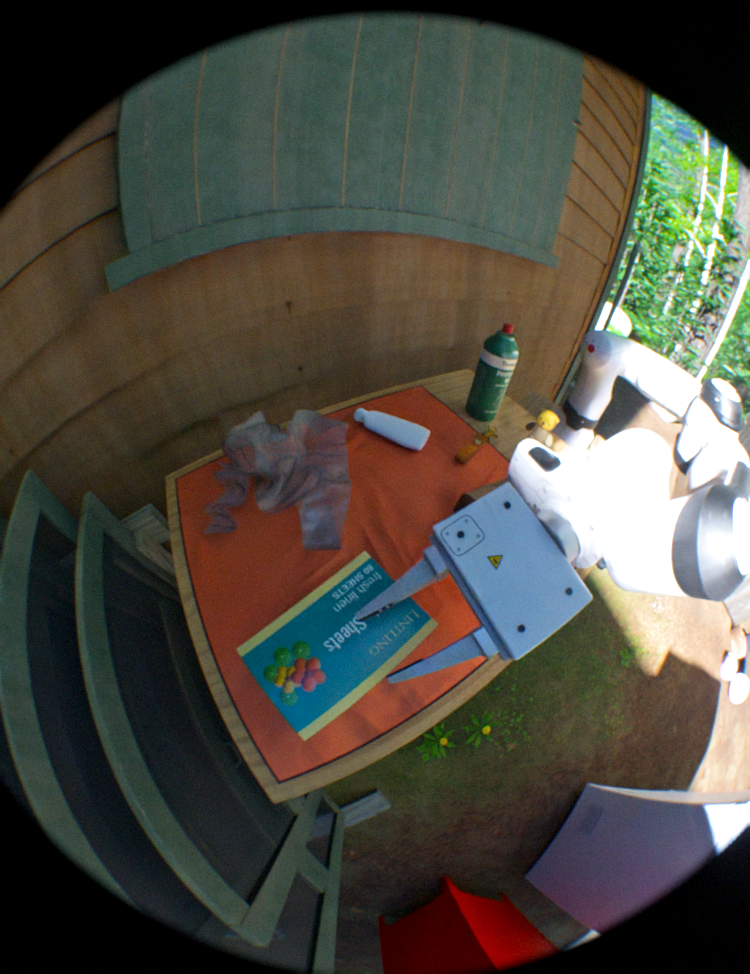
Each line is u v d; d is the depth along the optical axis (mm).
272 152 134
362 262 384
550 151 201
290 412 558
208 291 284
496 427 516
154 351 289
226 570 308
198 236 178
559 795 538
